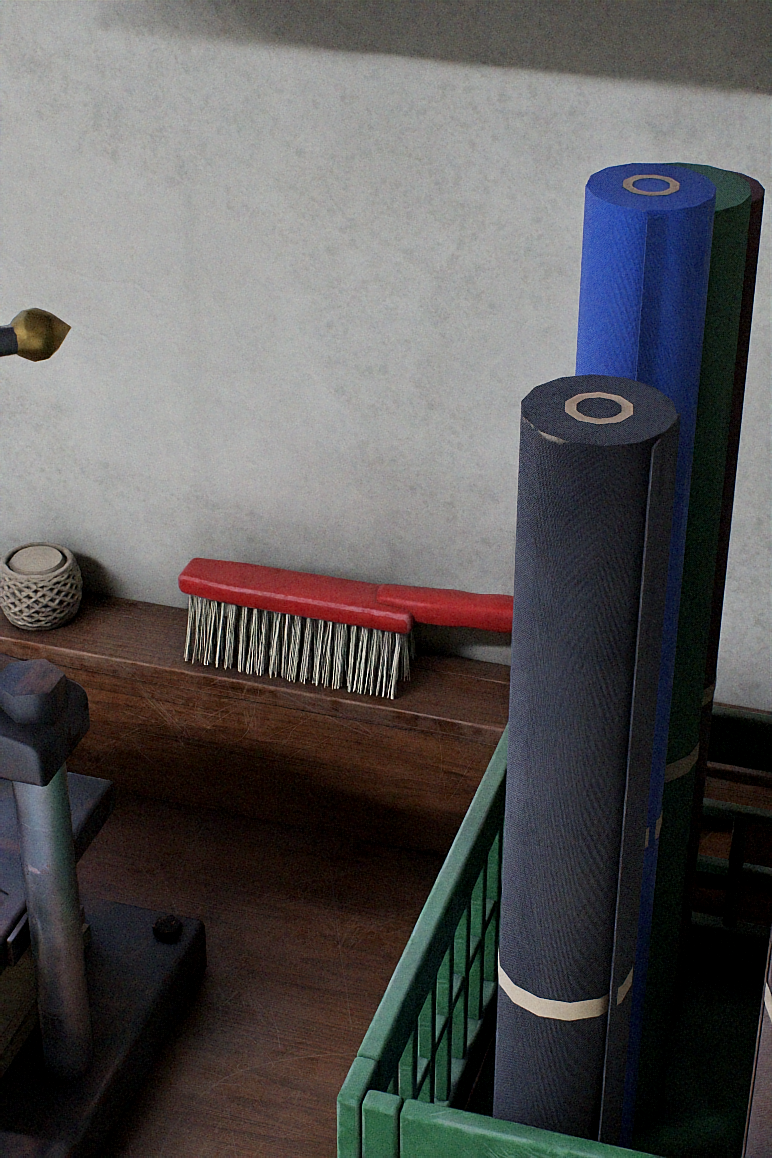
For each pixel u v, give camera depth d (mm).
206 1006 1295
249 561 1432
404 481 1362
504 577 1376
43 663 1068
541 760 866
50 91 1297
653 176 848
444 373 1313
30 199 1340
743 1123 1194
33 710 1050
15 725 1050
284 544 1416
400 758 1384
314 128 1255
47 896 1115
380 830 1421
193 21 1244
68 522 1462
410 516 1374
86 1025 1175
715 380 945
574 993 925
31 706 1049
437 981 1122
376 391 1334
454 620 1343
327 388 1344
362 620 1357
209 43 1248
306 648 1383
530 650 843
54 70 1288
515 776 885
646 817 910
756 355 1243
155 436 1403
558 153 1217
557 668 838
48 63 1287
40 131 1313
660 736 960
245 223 1302
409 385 1325
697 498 974
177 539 1441
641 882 930
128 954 1275
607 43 1175
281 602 1369
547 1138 937
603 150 1208
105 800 1237
